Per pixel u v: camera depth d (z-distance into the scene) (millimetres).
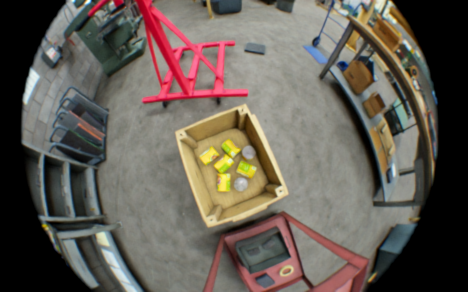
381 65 1412
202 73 1316
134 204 877
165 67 1414
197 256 719
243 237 672
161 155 1032
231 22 1768
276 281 486
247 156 717
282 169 945
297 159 962
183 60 1428
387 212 536
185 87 960
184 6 2538
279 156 982
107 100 1348
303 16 2034
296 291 447
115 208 847
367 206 689
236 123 836
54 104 495
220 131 852
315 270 540
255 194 733
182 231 806
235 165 802
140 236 762
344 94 1164
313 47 1470
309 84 1213
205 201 597
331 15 2549
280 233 621
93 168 904
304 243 699
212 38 1575
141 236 763
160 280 561
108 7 1084
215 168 801
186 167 573
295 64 1324
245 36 1558
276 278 501
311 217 781
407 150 732
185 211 868
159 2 3812
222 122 738
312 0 3452
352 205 743
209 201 663
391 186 536
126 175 974
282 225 682
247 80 1247
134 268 579
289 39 1536
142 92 1301
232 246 650
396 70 259
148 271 595
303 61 1348
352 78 913
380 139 749
